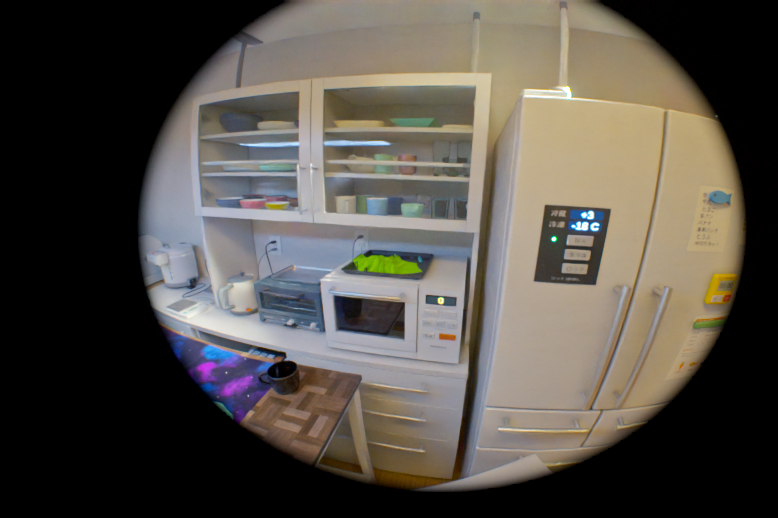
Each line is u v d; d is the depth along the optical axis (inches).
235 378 27.36
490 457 25.54
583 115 17.08
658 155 16.99
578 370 21.58
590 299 19.98
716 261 18.01
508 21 38.34
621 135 17.04
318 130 33.88
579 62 39.22
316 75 44.58
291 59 44.31
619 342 20.70
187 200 54.09
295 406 24.92
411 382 34.38
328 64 43.89
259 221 51.91
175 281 48.96
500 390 22.96
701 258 18.15
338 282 33.45
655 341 20.15
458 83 30.61
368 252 44.71
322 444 20.59
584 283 19.67
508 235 19.84
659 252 18.50
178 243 52.54
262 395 25.60
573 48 38.77
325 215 36.52
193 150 36.86
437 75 30.65
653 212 18.20
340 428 38.87
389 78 31.35
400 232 48.80
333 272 36.32
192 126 35.96
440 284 33.77
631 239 18.57
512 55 40.29
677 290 18.96
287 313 40.03
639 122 16.67
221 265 44.89
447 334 33.45
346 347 36.03
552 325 20.86
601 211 18.32
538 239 19.41
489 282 32.07
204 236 41.10
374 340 34.89
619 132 17.02
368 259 39.46
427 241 48.58
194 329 39.18
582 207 18.43
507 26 39.19
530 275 20.11
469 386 53.85
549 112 17.32
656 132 16.65
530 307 20.71
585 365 21.39
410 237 48.79
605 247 18.94
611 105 16.67
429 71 42.41
